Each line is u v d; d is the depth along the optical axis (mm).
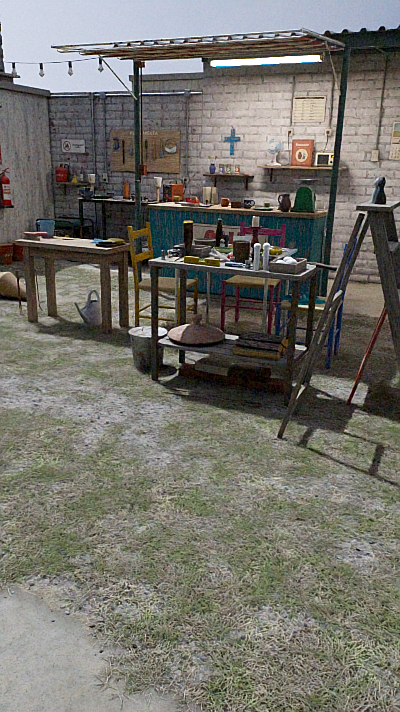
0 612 1847
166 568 2053
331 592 1963
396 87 6438
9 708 1532
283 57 5988
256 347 3464
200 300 6046
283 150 7130
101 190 8364
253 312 5589
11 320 5113
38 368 3965
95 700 1558
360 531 2273
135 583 1985
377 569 2082
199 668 1662
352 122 6715
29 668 1650
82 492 2506
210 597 1915
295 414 3334
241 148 7337
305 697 1579
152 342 3716
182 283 3947
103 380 3778
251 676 1641
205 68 7256
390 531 2288
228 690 1597
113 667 1658
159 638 1757
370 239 6985
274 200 7342
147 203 7406
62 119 8309
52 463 2747
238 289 5152
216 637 1770
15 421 3175
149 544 2182
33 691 1581
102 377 3843
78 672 1640
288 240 5776
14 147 7878
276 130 7097
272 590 1968
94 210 8505
